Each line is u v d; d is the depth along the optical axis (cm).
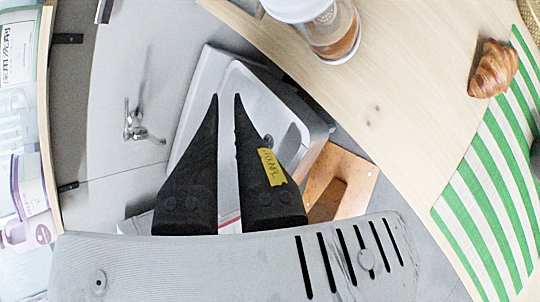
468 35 18.6
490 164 19.0
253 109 102.8
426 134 26.0
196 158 7.7
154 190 83.9
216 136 9.6
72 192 45.2
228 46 72.8
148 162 72.1
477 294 20.1
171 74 59.7
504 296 15.0
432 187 26.1
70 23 24.7
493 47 13.7
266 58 96.5
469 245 21.9
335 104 33.7
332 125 109.0
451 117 23.1
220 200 91.7
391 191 101.4
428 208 26.7
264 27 38.7
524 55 10.3
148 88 55.2
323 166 120.4
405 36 25.5
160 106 63.2
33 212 24.1
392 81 28.0
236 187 104.7
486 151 19.3
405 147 28.2
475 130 20.5
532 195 11.7
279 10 16.7
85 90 36.8
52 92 27.8
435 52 23.0
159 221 5.7
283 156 99.4
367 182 107.4
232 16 42.4
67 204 44.6
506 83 12.8
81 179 47.1
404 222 6.2
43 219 29.3
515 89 13.5
